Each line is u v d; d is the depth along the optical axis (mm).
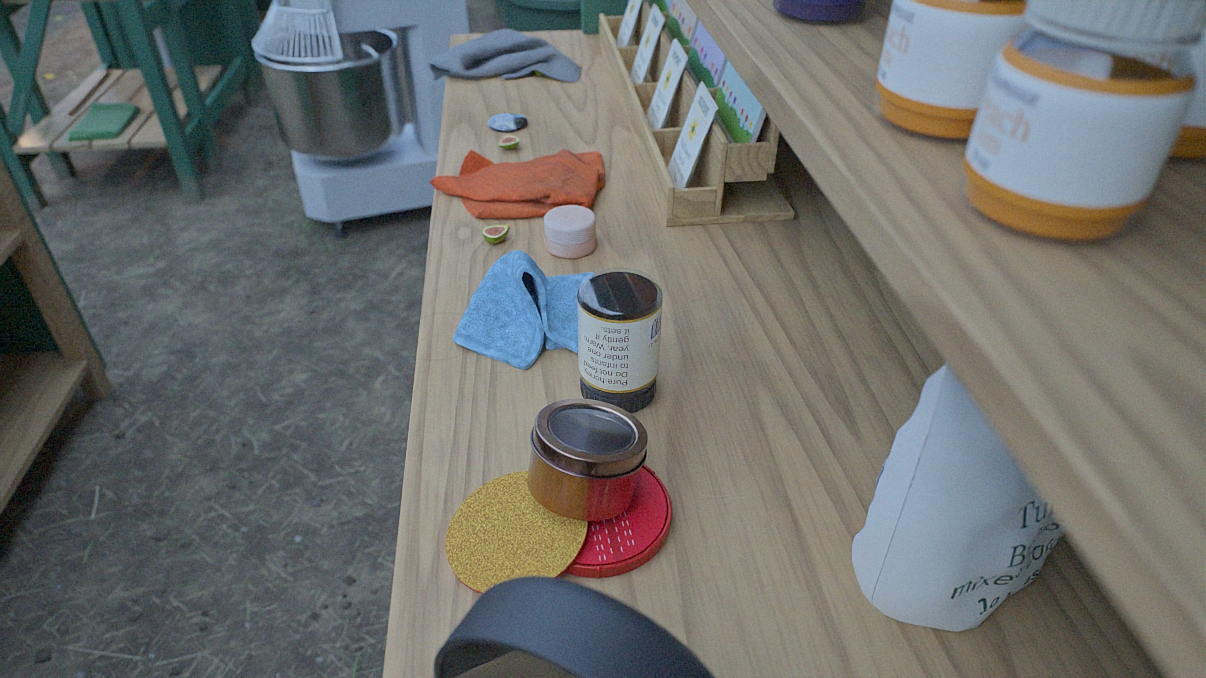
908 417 657
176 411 1858
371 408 1869
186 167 2585
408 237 2486
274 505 1637
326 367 1986
